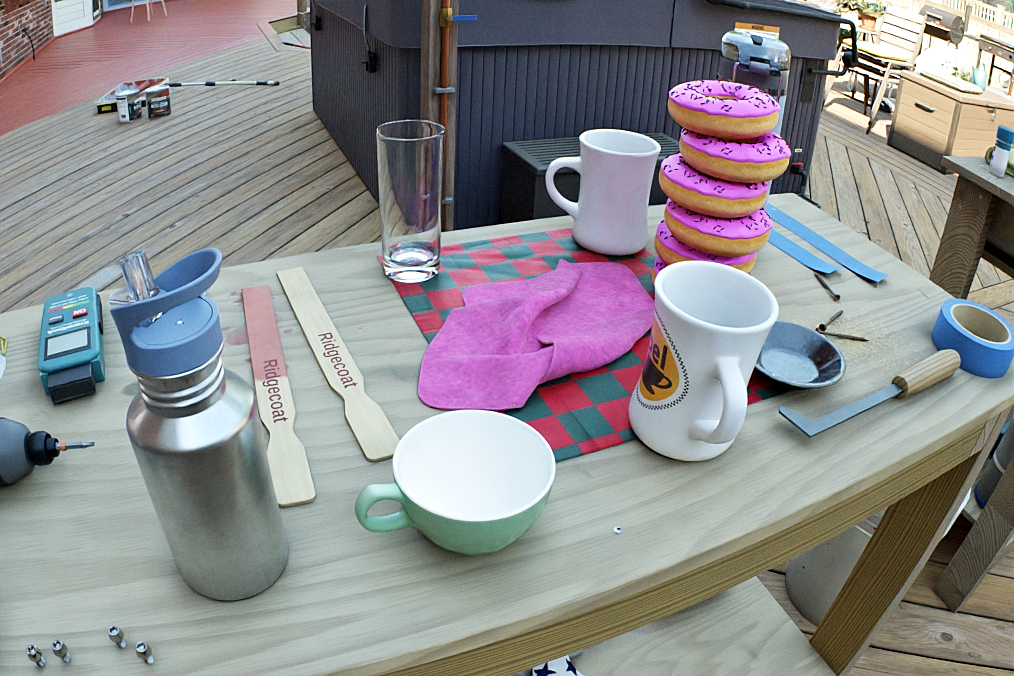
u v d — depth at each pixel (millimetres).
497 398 555
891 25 4608
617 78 2548
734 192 593
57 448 439
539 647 460
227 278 713
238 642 363
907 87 4103
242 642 363
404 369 593
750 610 1074
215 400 335
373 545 434
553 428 535
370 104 2739
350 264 745
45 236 2647
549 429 534
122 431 506
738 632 1037
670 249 662
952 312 647
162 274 331
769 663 981
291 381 572
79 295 623
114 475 465
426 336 633
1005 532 1101
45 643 337
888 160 4076
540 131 2550
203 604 382
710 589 519
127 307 281
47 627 347
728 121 566
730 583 529
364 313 664
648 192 758
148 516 436
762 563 535
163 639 357
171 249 2537
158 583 391
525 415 547
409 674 419
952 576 1241
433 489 458
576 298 695
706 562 447
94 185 3140
